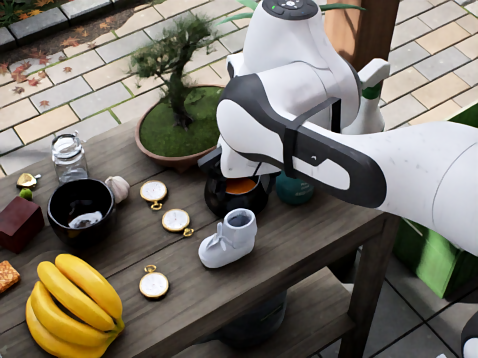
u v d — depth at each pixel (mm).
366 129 1356
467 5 2991
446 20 2930
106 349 1237
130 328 1261
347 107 926
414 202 761
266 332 1777
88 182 1358
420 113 2619
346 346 1946
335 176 799
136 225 1392
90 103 2632
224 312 1311
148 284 1303
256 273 1330
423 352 2055
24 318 1271
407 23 2916
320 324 1834
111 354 1231
